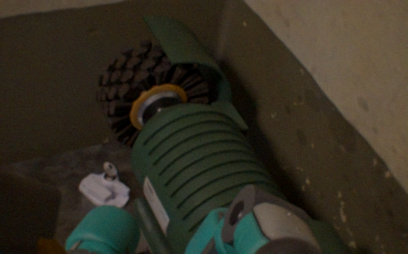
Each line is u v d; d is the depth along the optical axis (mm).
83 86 847
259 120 853
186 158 611
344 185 700
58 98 841
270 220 187
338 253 521
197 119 643
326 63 684
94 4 759
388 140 613
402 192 608
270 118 824
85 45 798
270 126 828
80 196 846
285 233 182
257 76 833
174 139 628
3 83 779
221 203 567
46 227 133
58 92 834
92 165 892
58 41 773
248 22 824
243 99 883
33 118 845
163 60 702
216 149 615
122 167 899
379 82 608
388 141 614
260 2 784
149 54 708
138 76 688
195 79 727
